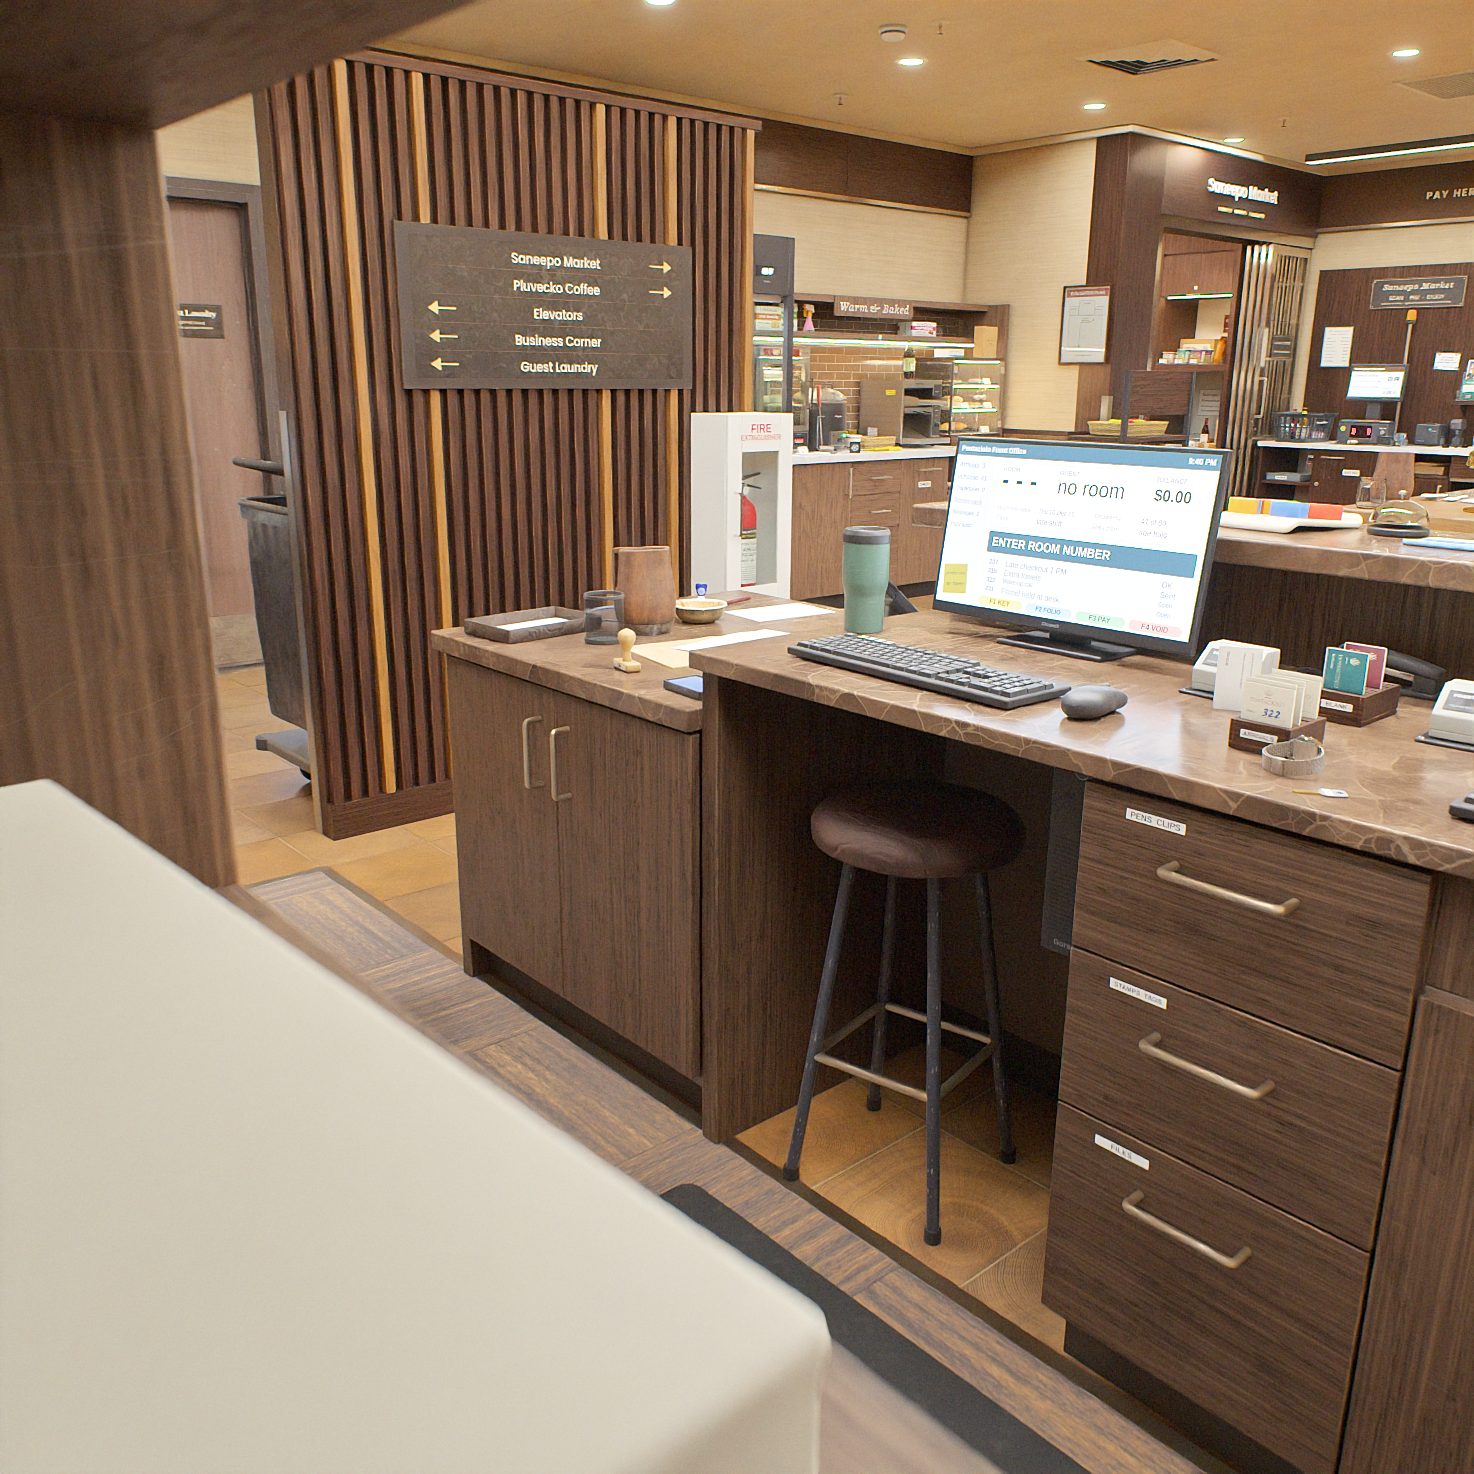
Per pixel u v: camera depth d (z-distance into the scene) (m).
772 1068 2.334
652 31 5.511
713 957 2.183
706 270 4.202
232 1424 0.167
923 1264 1.975
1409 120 7.264
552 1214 0.210
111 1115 0.237
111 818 0.537
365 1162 0.223
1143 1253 1.577
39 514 0.495
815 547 7.211
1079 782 1.672
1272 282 8.894
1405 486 4.192
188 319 5.451
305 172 3.288
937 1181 2.009
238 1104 0.241
